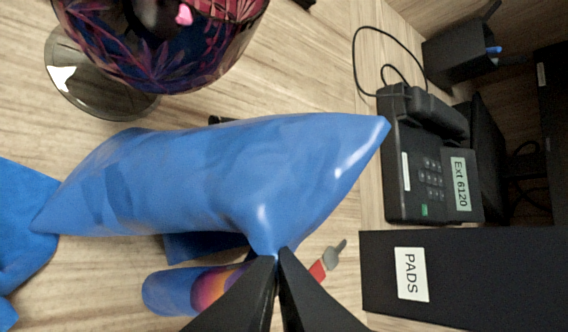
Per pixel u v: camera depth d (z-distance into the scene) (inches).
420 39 24.07
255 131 5.43
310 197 4.92
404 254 12.82
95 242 7.51
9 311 5.78
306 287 3.48
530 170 23.52
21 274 6.08
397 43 21.10
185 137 5.62
